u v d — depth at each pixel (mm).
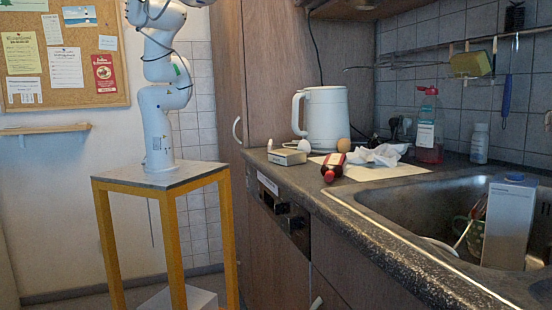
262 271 1161
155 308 1241
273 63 1221
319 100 1037
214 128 1889
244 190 1322
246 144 1247
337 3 1012
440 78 1034
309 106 1063
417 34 1106
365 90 1357
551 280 331
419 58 1110
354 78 1332
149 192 994
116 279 1199
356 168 856
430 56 1062
